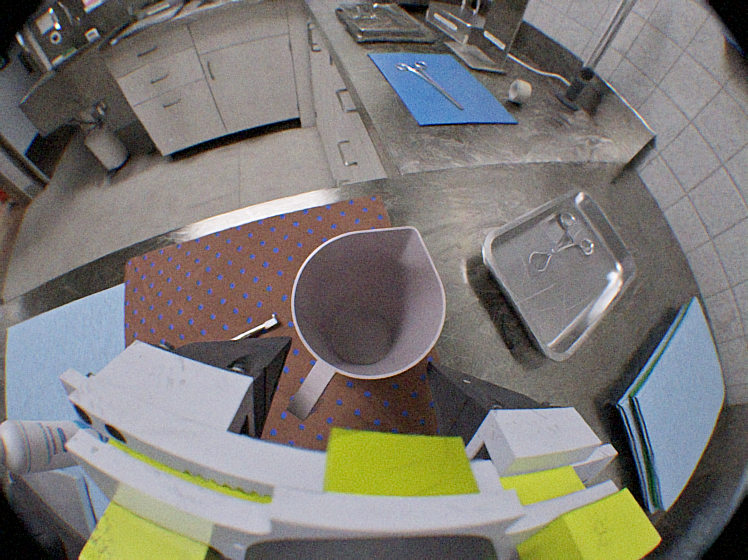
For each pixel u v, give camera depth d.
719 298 0.261
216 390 0.059
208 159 1.446
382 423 0.209
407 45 0.483
